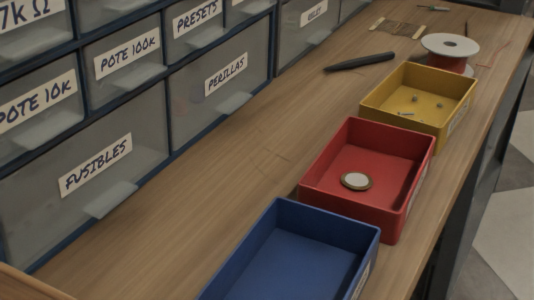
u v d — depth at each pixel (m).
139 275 0.412
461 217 1.101
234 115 0.601
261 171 0.521
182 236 0.447
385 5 0.891
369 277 0.417
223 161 0.532
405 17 0.851
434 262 1.233
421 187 0.509
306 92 0.648
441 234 1.528
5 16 0.332
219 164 0.528
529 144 2.123
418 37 0.790
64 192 0.415
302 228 0.445
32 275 0.409
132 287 0.402
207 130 0.568
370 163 0.533
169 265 0.421
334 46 0.756
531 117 2.289
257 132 0.575
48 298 0.259
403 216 0.444
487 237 1.694
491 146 1.220
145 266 0.419
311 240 0.445
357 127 0.548
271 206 0.434
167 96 0.497
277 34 0.646
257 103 0.624
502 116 1.327
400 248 0.444
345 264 0.425
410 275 0.420
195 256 0.429
